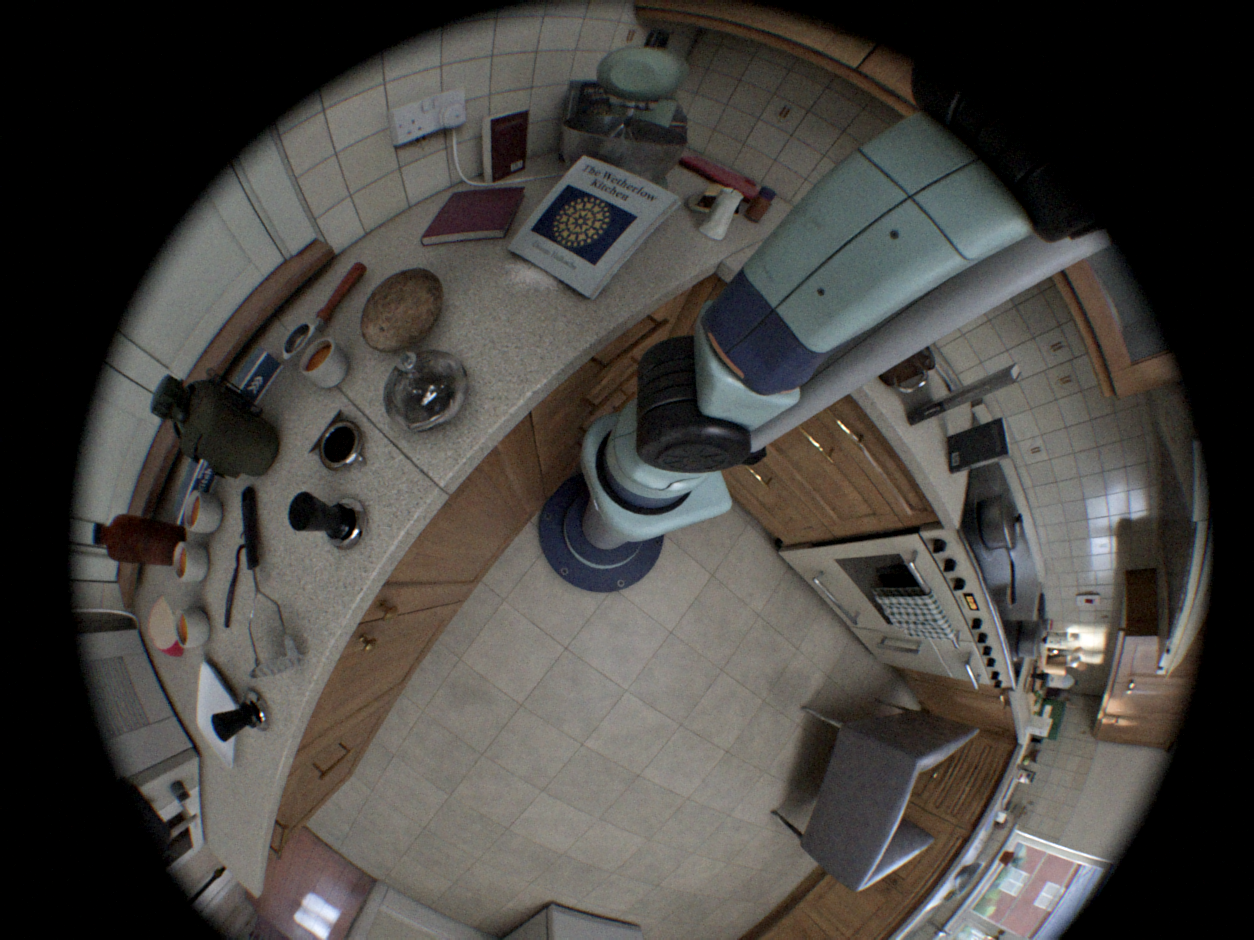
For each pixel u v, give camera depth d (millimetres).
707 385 219
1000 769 863
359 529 290
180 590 183
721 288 545
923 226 58
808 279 121
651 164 270
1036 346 348
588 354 400
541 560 1221
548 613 1212
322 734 428
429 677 1080
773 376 186
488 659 1144
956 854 726
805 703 1451
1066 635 720
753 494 1170
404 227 315
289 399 270
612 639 1260
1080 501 468
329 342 249
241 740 204
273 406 261
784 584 1459
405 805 974
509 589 1185
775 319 154
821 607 1505
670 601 1325
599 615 1256
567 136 216
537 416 516
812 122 255
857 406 581
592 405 635
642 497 448
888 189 55
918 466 539
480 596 1157
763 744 1382
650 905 1174
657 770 1257
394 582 453
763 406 232
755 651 1400
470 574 862
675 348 274
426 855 952
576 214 303
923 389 574
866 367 264
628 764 1231
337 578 287
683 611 1335
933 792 1164
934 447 554
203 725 164
